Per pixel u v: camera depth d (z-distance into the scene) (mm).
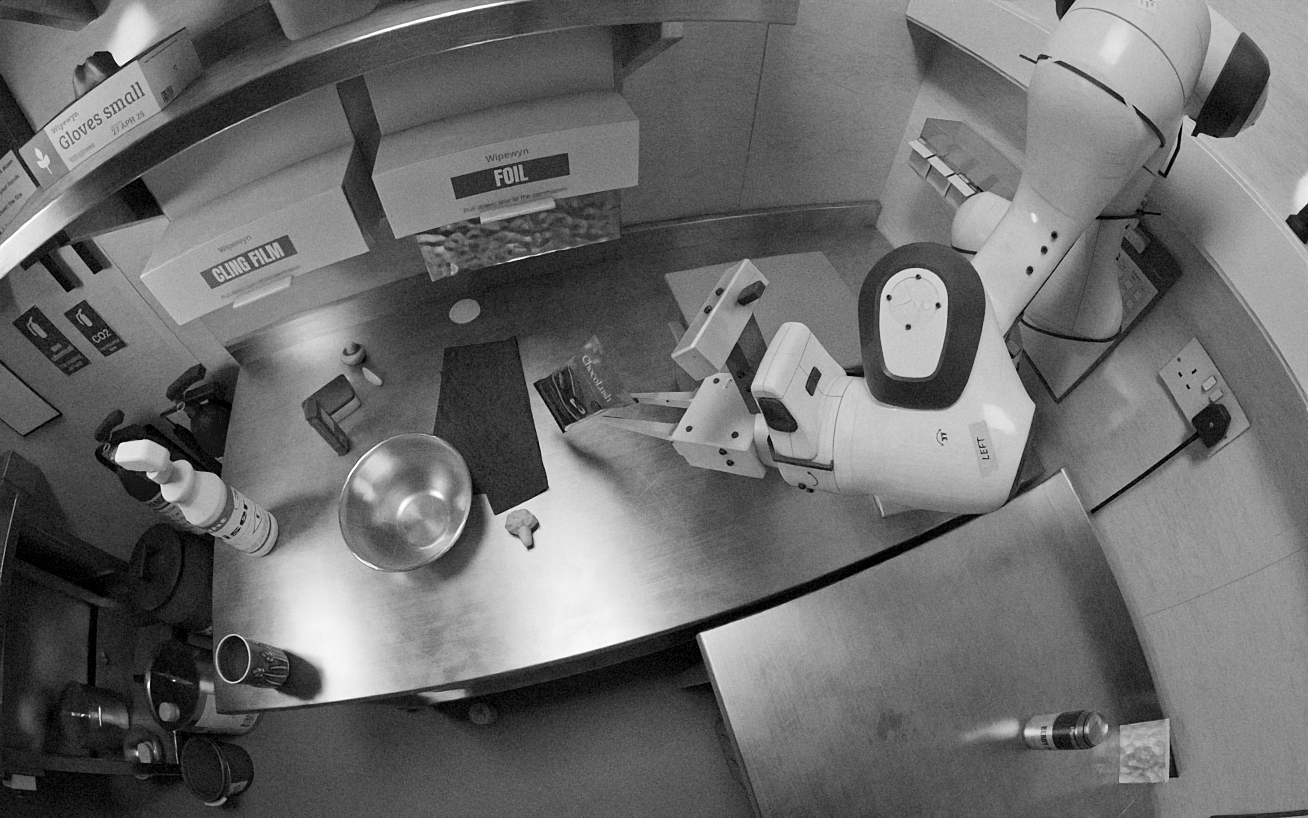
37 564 1034
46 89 246
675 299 614
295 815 1065
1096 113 181
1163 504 475
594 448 731
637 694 1347
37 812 716
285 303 773
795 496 696
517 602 618
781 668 566
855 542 660
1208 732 346
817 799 480
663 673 1379
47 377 584
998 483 247
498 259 619
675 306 640
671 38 385
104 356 640
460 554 647
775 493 698
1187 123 267
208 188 438
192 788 915
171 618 1005
